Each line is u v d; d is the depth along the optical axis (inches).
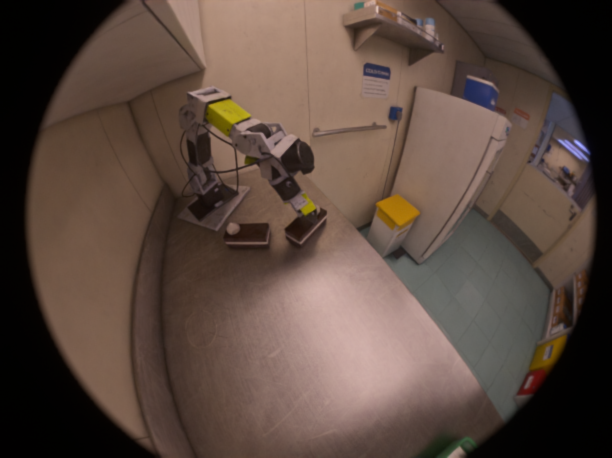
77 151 4.57
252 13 11.58
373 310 12.05
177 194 24.31
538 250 35.03
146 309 9.27
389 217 42.08
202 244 17.35
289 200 15.23
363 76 25.04
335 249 16.64
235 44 14.21
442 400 5.43
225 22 11.18
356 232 18.08
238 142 11.76
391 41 20.72
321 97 25.43
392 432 4.62
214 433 4.38
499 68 26.06
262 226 16.97
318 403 7.13
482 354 24.13
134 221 12.43
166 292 12.73
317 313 12.23
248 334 10.88
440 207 36.90
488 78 22.04
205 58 13.76
